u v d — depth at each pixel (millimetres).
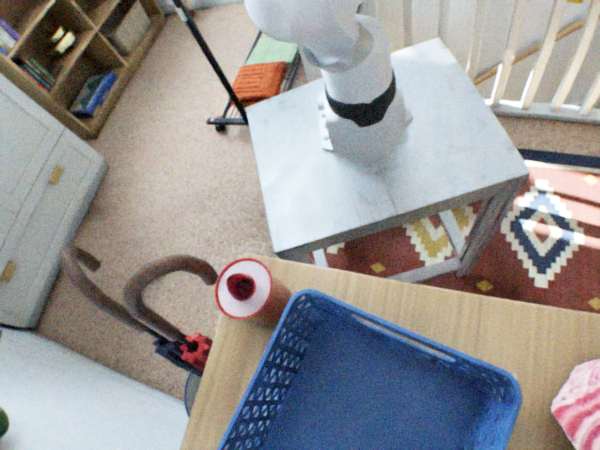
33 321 1571
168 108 1939
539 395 313
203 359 586
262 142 748
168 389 1263
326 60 469
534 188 1161
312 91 767
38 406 715
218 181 1603
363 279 415
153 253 1544
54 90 1722
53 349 1394
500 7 1752
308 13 365
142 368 1329
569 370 313
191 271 443
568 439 288
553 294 1012
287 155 713
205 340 601
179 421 1001
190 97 1919
